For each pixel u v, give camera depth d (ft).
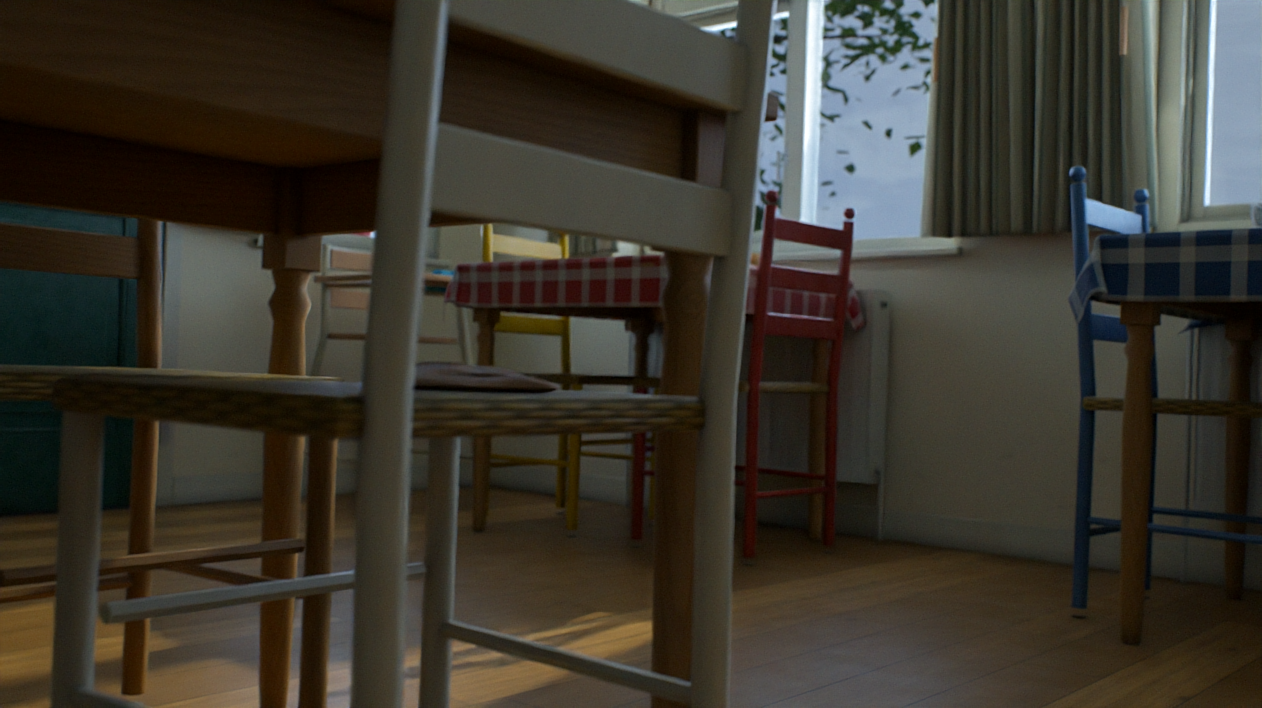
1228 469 9.030
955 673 6.434
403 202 2.399
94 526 3.162
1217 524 9.711
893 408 11.633
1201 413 7.532
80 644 3.135
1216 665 6.851
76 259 5.052
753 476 9.767
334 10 2.790
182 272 12.297
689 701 3.352
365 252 13.879
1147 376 7.308
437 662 4.079
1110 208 8.575
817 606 8.152
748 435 9.781
